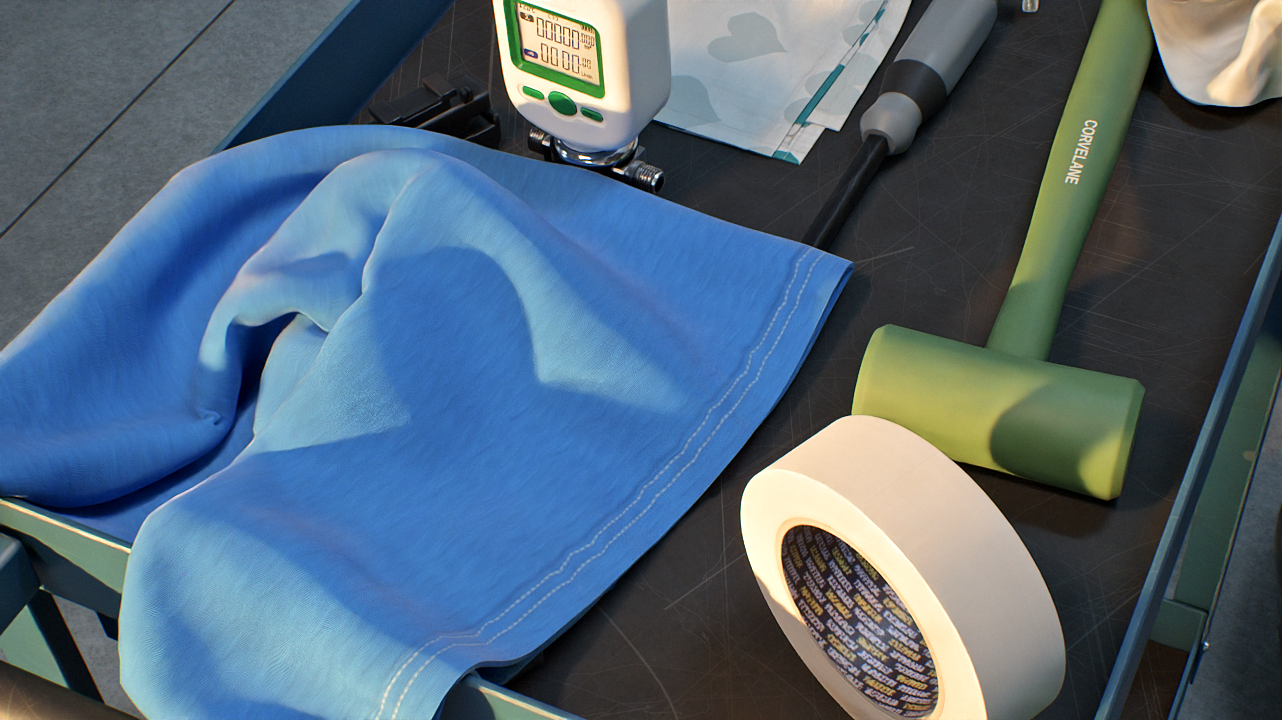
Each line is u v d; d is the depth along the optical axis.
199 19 2.321
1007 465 0.728
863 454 0.612
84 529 0.690
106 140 2.175
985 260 0.832
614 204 0.823
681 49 0.935
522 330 0.750
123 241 0.782
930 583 0.582
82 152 2.165
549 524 0.719
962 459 0.737
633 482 0.745
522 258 0.749
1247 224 0.838
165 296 0.792
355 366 0.716
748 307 0.793
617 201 0.824
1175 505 0.672
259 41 2.285
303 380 0.721
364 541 0.696
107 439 0.735
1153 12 0.901
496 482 0.731
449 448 0.730
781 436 0.770
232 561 0.660
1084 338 0.798
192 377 0.778
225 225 0.812
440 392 0.732
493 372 0.749
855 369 0.793
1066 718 0.675
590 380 0.746
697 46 0.936
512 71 0.820
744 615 0.712
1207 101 0.874
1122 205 0.851
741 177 0.877
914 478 0.600
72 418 0.743
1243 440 1.293
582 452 0.748
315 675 0.647
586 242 0.808
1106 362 0.788
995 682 0.592
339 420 0.715
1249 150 0.871
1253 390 1.256
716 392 0.756
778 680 0.692
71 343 0.749
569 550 0.713
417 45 0.956
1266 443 1.786
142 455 0.739
